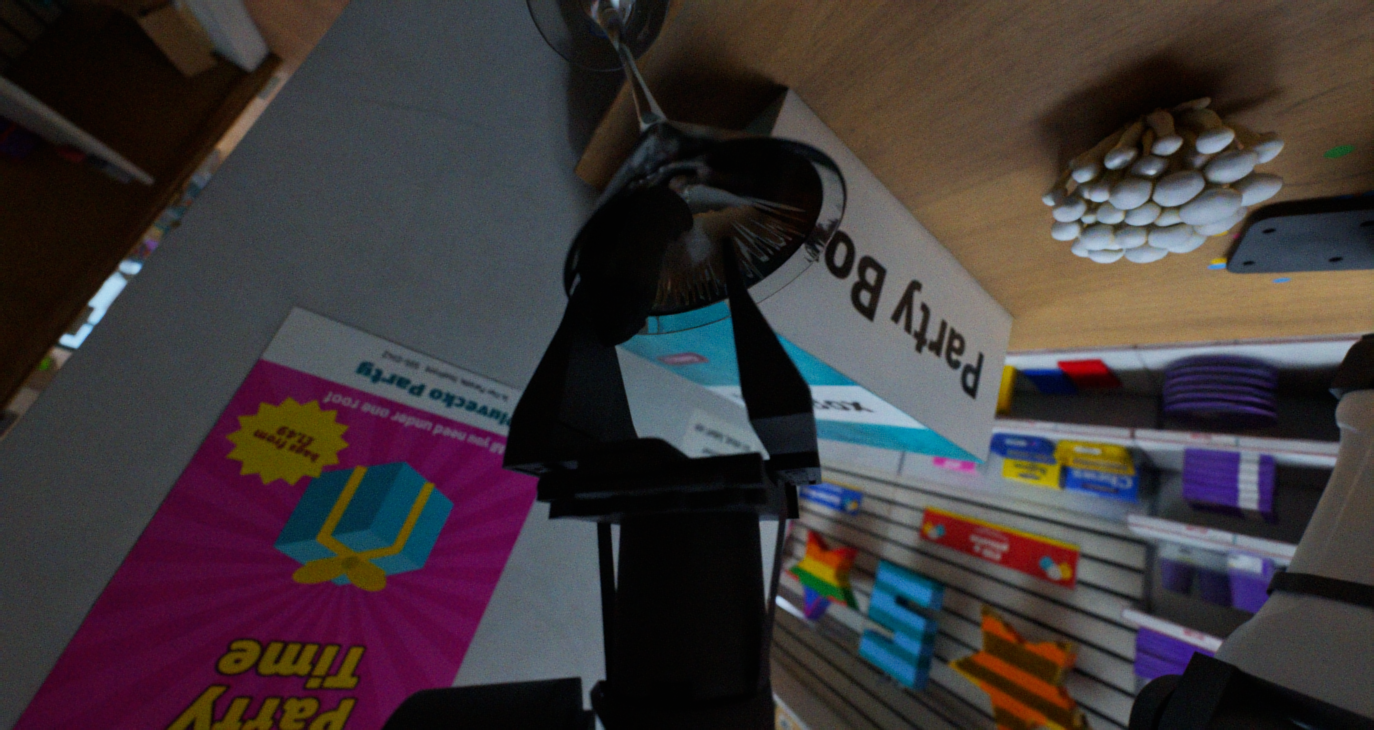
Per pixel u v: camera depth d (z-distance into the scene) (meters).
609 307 0.163
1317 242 0.290
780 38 0.294
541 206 0.541
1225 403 1.205
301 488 0.410
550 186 0.548
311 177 0.419
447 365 0.480
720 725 0.120
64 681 0.332
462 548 0.484
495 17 0.515
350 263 0.435
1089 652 1.452
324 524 0.419
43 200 1.668
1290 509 1.253
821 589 2.150
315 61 0.423
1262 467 1.130
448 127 0.485
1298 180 0.267
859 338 0.359
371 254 0.444
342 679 0.424
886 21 0.262
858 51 0.284
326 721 0.417
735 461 0.131
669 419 0.638
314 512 0.415
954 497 2.017
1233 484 1.159
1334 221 0.273
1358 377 0.242
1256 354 1.211
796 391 0.127
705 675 0.124
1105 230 0.269
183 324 0.371
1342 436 0.231
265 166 0.401
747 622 0.136
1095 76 0.252
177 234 0.370
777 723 1.919
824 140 0.345
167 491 0.364
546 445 0.141
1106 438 1.407
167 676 0.361
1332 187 0.265
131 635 0.351
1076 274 0.408
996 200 0.359
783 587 2.587
